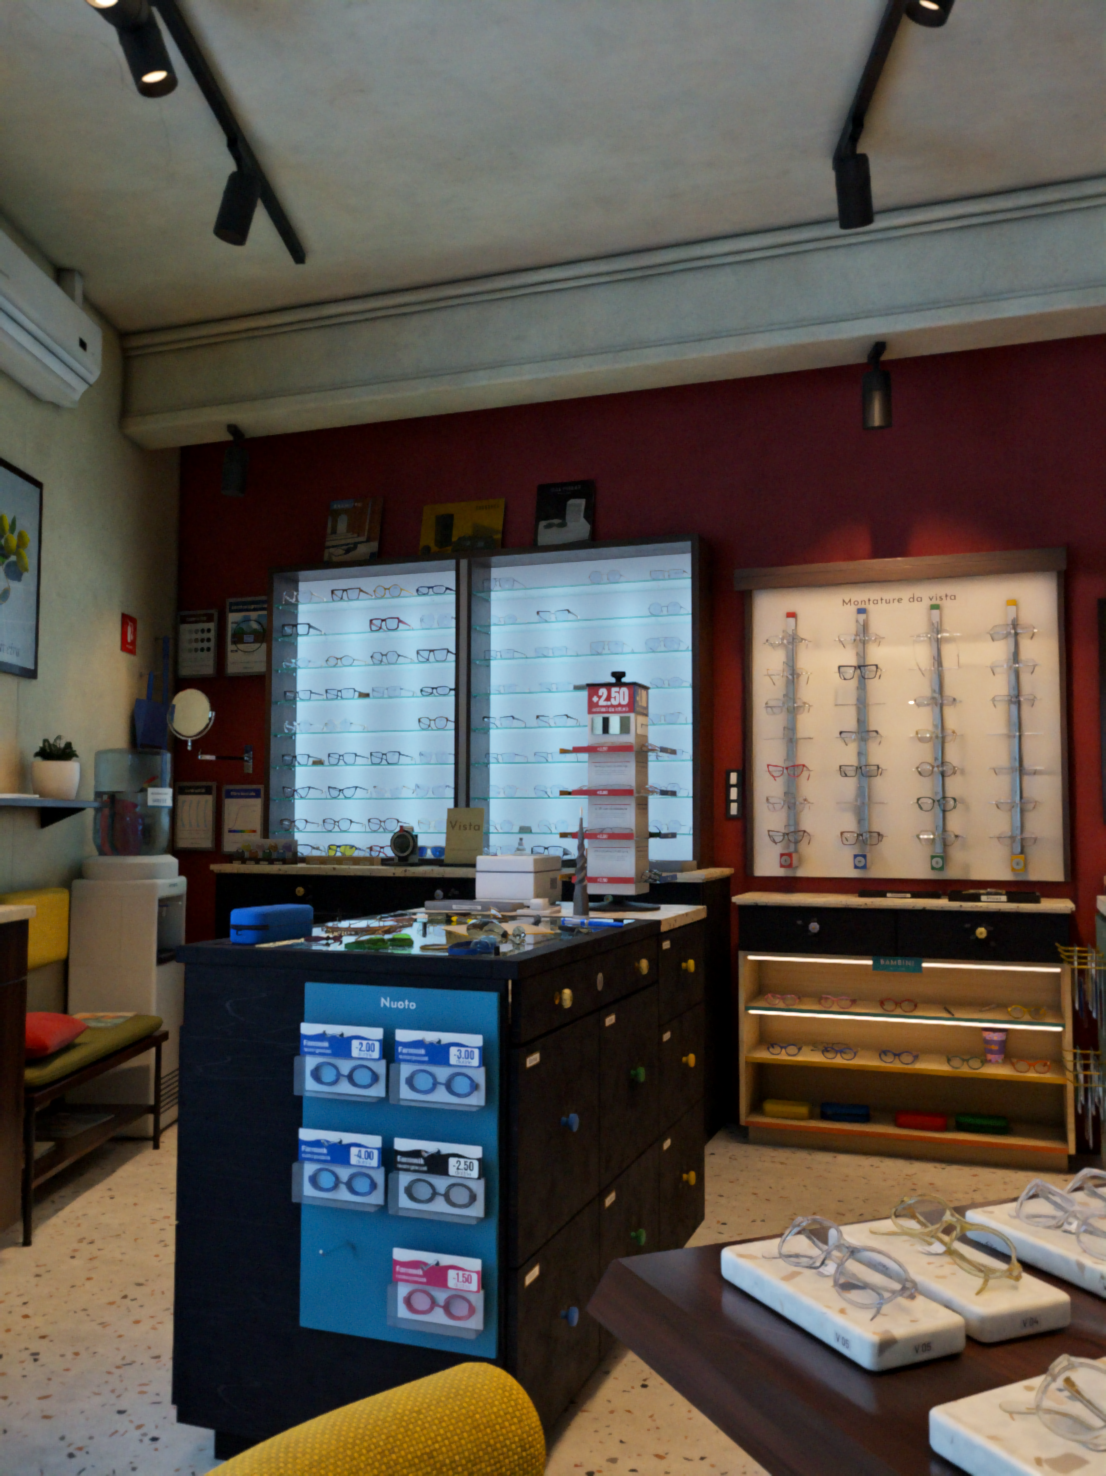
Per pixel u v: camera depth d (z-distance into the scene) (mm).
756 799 4445
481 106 3231
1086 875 4070
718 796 4512
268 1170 2044
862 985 4284
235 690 5262
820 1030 4323
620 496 4716
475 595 4694
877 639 4333
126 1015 3987
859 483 4406
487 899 3101
